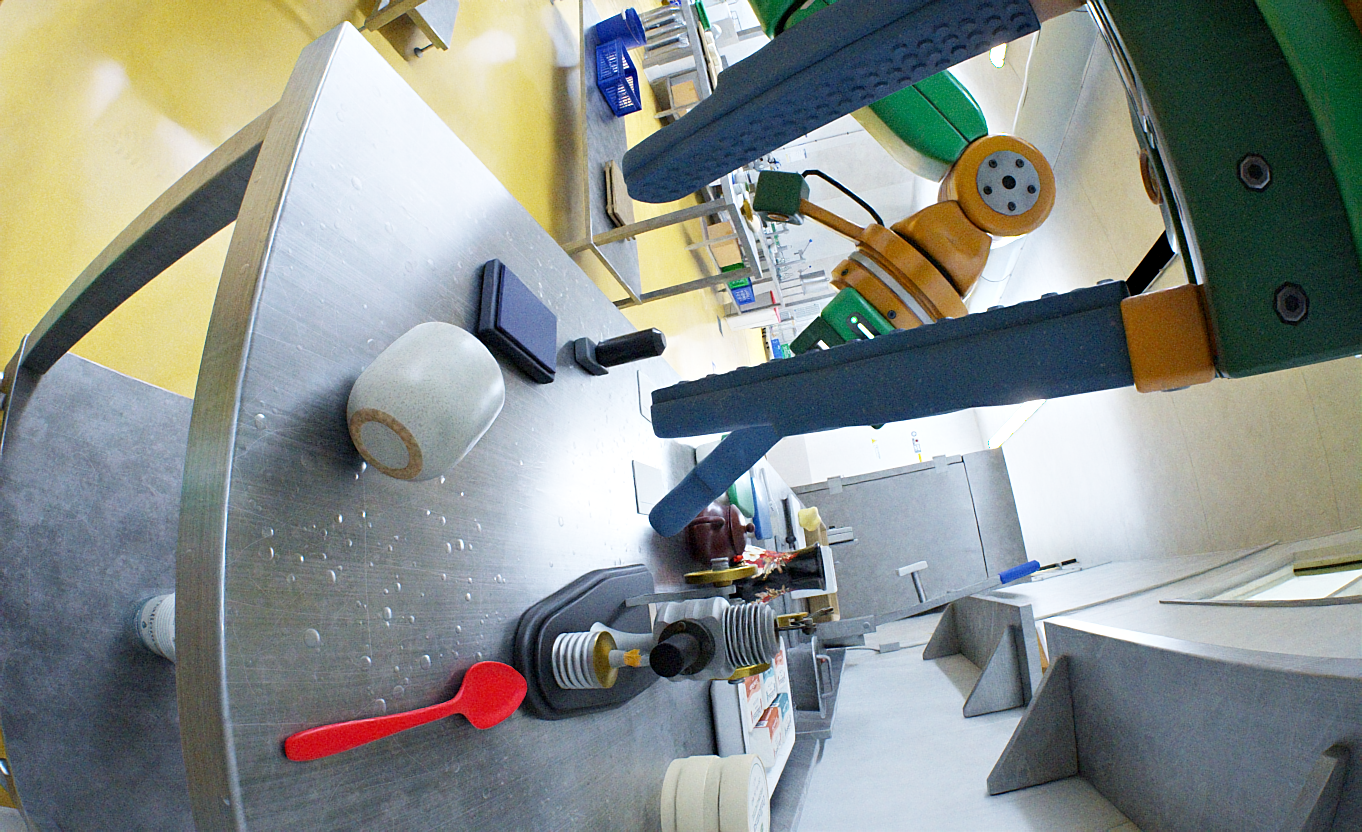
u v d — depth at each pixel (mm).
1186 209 50
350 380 241
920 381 84
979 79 4461
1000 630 1229
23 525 393
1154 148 69
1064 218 3704
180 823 451
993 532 3499
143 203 781
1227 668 295
